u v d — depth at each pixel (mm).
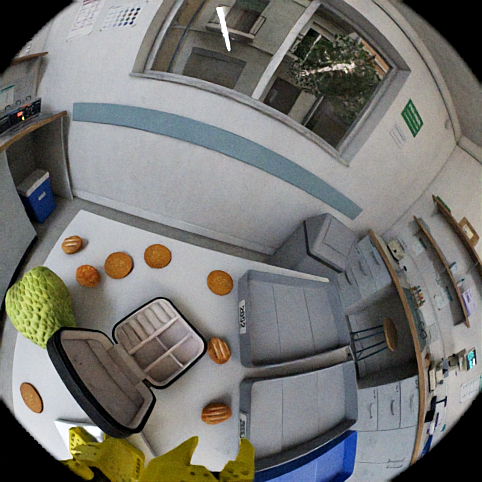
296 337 264
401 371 565
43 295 76
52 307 82
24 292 57
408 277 1006
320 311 329
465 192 436
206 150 952
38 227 713
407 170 878
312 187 1123
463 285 403
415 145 685
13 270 352
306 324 292
